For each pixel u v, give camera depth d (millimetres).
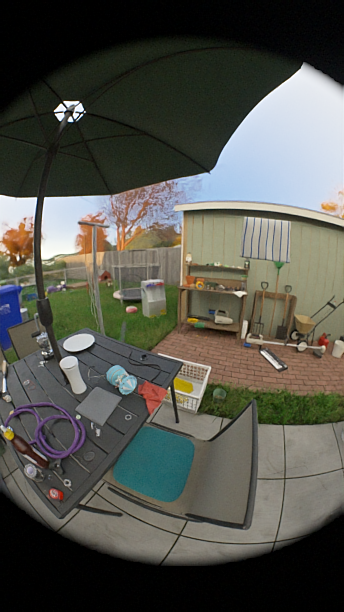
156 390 647
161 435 585
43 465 139
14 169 315
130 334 2403
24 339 835
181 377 1609
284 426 877
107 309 3664
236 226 2352
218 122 355
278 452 652
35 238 391
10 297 1497
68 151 489
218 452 440
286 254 905
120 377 603
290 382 1407
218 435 540
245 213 2232
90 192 1045
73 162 607
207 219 2497
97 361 802
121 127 446
